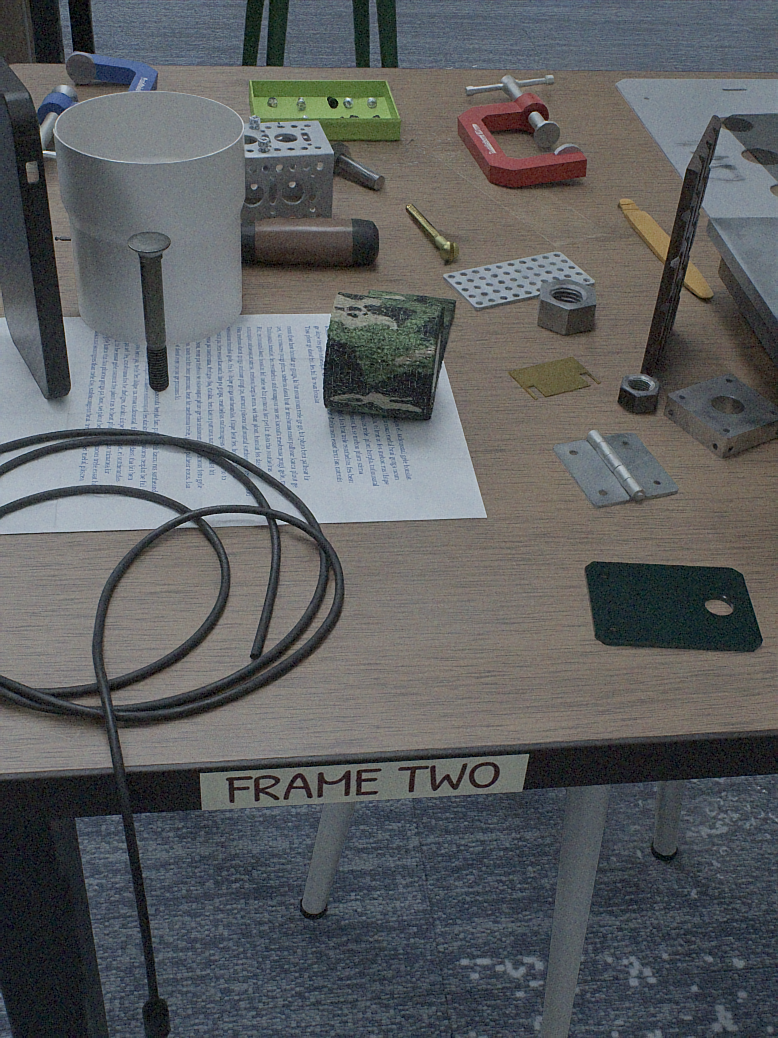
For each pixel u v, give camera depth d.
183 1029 1.163
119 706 0.472
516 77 0.993
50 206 0.783
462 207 0.815
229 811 1.351
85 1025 0.630
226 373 0.652
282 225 0.730
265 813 1.352
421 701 0.489
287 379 0.651
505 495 0.589
